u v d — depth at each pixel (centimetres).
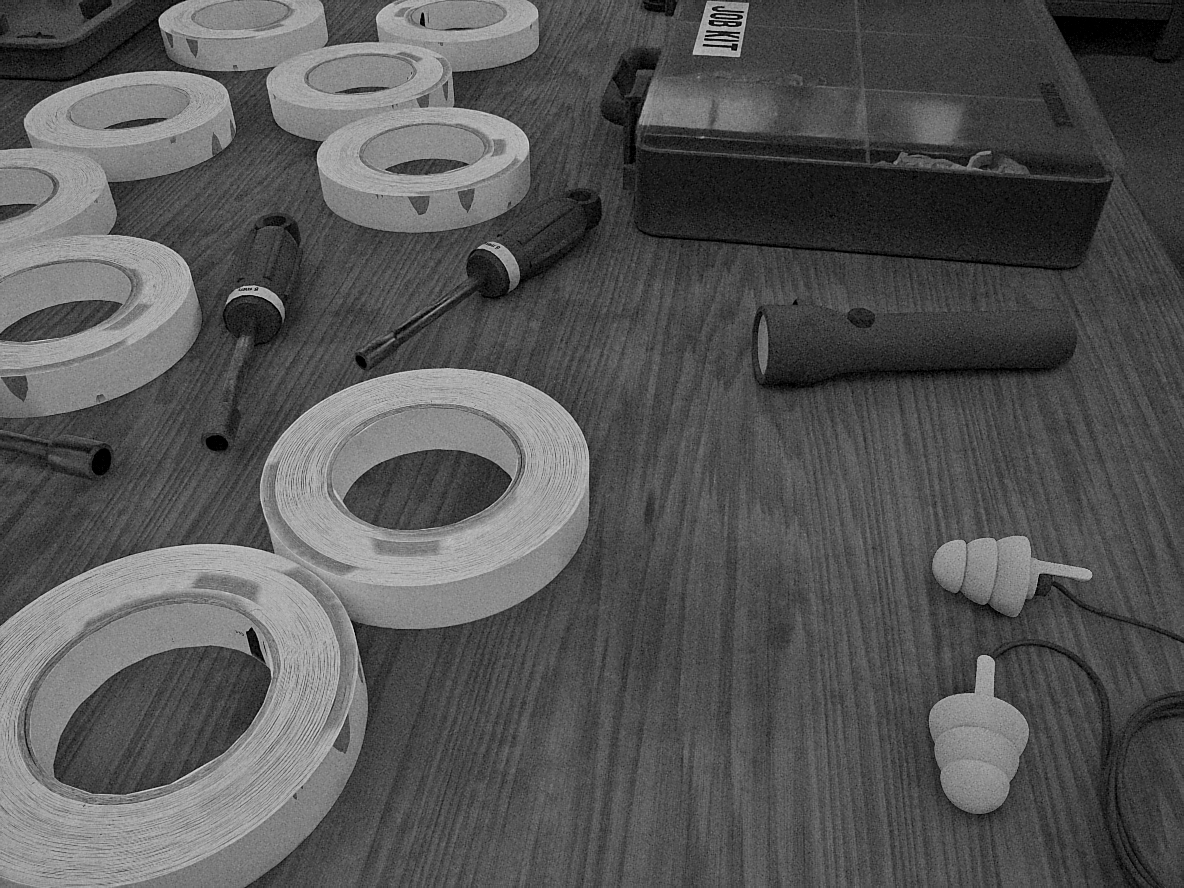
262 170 69.2
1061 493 44.6
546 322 55.0
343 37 89.2
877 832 32.6
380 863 31.9
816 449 46.9
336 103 71.8
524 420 44.7
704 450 46.9
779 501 44.3
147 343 50.1
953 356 49.5
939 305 56.1
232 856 30.2
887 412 48.9
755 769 34.3
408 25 84.3
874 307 56.0
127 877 29.0
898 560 41.6
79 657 35.7
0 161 64.8
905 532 42.8
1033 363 50.3
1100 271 58.8
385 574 37.8
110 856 29.5
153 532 43.0
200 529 43.1
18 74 81.3
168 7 94.4
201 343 53.6
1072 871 31.6
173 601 36.9
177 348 52.1
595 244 61.4
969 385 50.5
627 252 60.6
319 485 41.5
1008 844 32.3
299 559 38.5
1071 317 55.1
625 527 43.1
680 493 44.7
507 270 55.0
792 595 40.2
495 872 31.6
